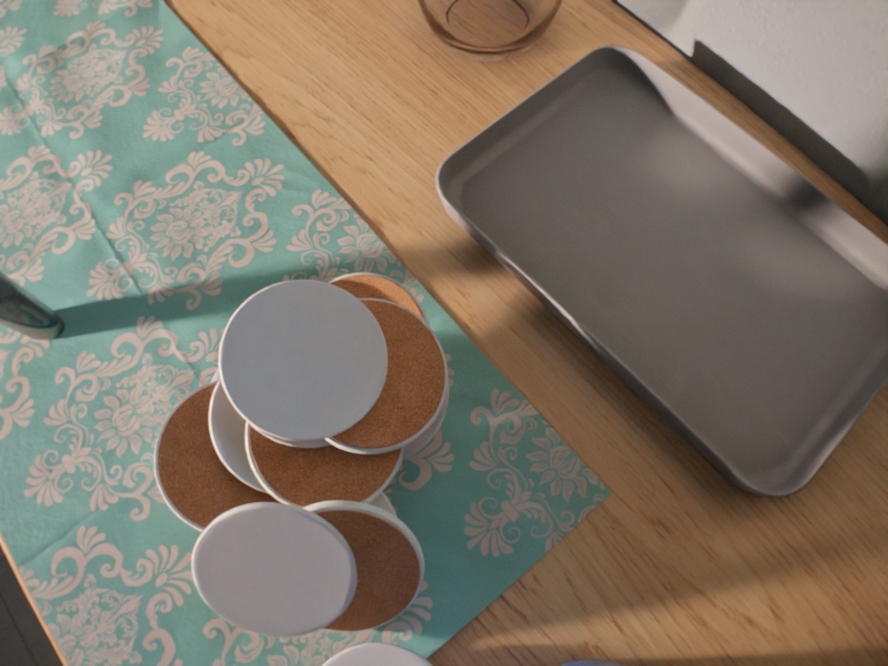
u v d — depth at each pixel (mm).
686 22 459
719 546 340
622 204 421
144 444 363
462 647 322
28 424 368
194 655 320
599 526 345
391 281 365
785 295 394
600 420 368
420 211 423
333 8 498
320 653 320
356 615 316
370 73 470
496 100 459
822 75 394
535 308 395
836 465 355
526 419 368
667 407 345
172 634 324
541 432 365
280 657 320
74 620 326
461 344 386
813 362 377
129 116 457
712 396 370
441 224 419
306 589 301
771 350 380
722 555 338
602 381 377
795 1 377
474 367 380
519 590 333
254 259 409
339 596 303
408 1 500
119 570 336
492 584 333
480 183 428
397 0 500
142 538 343
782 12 389
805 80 408
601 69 461
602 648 321
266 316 303
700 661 317
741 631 322
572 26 488
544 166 433
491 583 333
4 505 349
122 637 323
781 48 407
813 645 318
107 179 434
